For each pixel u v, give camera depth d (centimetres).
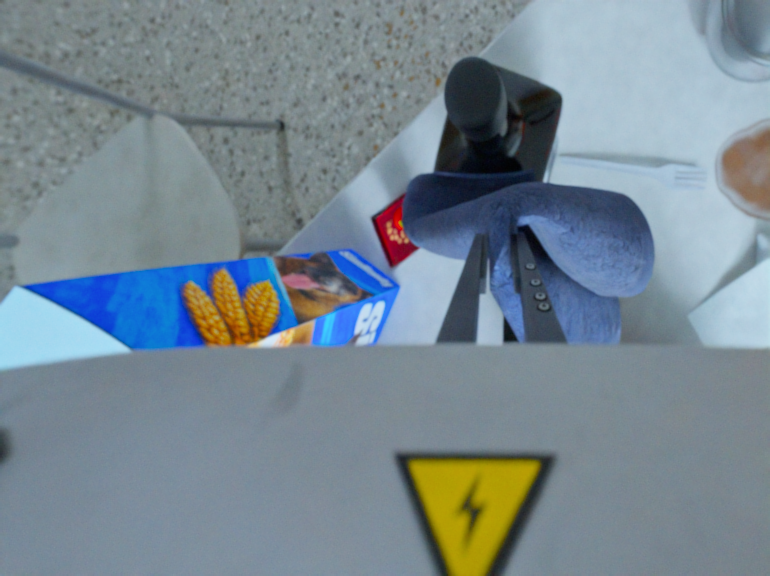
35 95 151.0
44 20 151.6
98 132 148.0
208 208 89.5
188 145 90.9
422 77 131.4
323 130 135.8
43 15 151.7
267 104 139.3
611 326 23.1
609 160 47.7
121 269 91.8
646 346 5.5
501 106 23.1
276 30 139.9
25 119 151.0
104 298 22.6
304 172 136.2
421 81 131.4
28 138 150.7
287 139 137.6
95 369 5.6
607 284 18.2
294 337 30.4
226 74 142.1
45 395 5.3
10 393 5.4
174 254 90.2
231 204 89.5
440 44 130.9
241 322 26.8
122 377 5.4
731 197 45.5
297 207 136.0
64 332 21.1
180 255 90.0
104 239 92.7
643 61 47.6
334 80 135.9
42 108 150.6
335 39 136.5
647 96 47.3
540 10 49.6
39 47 151.5
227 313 26.8
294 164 136.8
